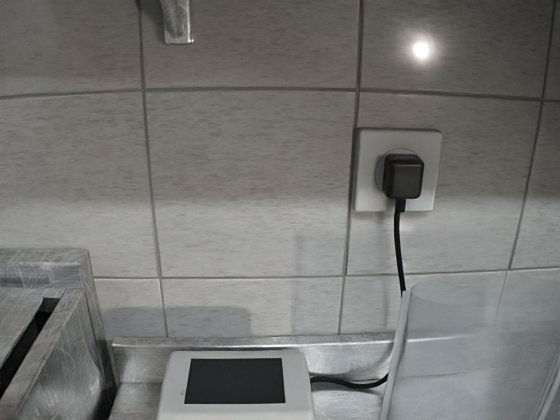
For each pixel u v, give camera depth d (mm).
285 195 469
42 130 431
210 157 450
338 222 483
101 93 423
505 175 470
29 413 318
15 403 307
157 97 425
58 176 450
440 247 500
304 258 498
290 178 462
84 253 468
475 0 399
